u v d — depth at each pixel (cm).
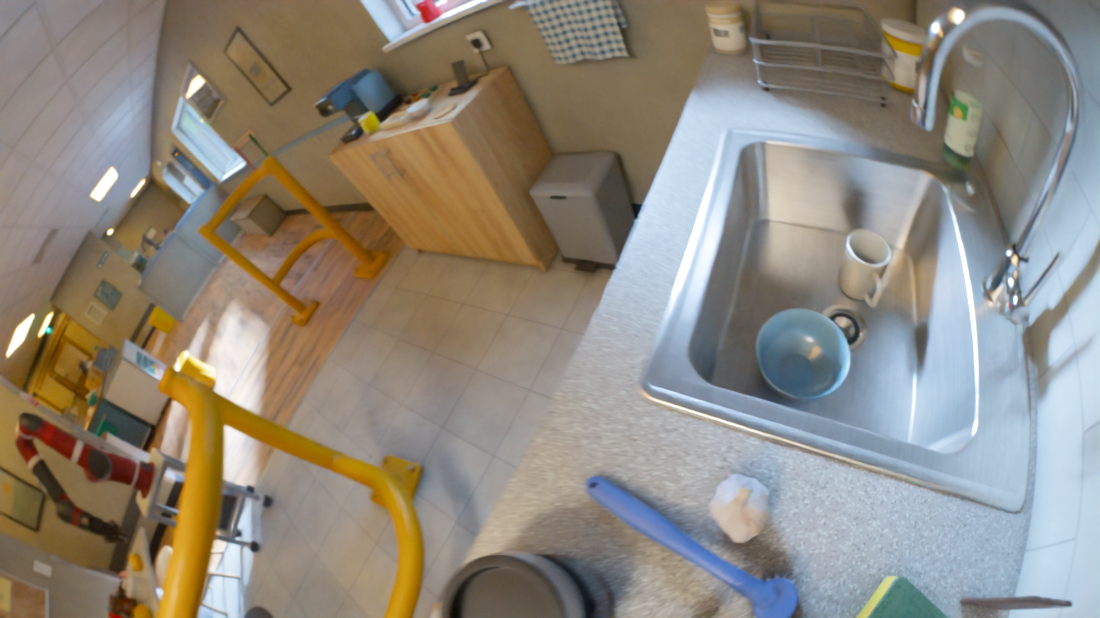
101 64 129.2
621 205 155.2
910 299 42.4
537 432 44.9
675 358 41.6
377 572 140.4
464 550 131.6
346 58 162.9
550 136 160.3
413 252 250.3
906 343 40.3
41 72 67.6
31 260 225.3
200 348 385.7
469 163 137.4
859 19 51.0
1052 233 11.9
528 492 41.4
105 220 590.3
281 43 165.0
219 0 137.2
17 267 187.8
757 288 58.3
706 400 37.6
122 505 203.0
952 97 24.3
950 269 30.2
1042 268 14.6
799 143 48.2
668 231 51.5
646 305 47.1
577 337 159.8
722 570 25.8
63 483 156.8
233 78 215.3
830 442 28.8
